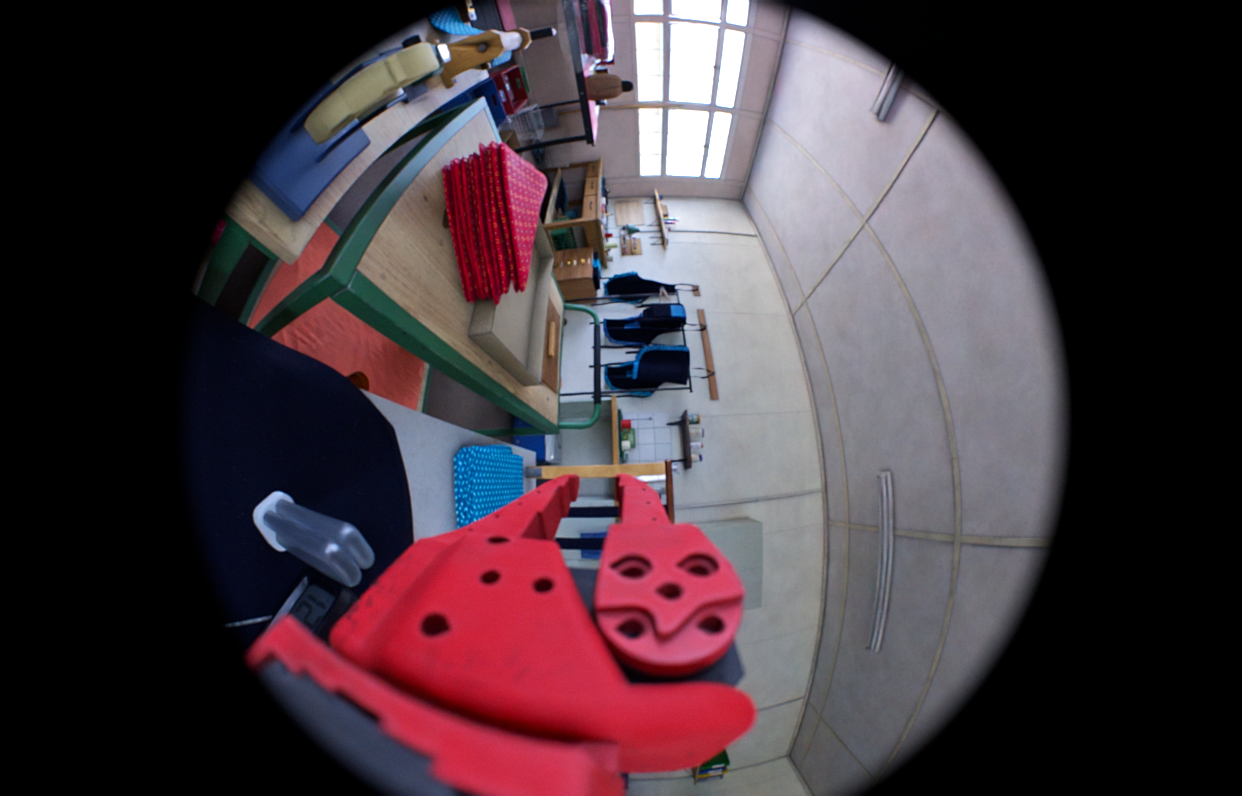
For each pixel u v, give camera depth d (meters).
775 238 2.734
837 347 2.049
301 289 0.142
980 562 0.539
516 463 0.541
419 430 0.302
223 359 0.055
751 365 2.675
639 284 2.898
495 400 0.529
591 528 1.879
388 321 0.227
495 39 0.102
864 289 1.547
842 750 0.790
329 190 0.093
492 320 0.391
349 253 0.151
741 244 3.089
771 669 1.897
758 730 1.651
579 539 0.641
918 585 0.972
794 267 2.501
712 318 2.828
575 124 2.183
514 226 0.313
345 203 0.498
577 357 2.812
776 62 1.034
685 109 1.958
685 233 3.171
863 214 1.274
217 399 0.052
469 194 0.279
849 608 1.632
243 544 0.060
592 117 1.025
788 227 2.387
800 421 2.504
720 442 2.517
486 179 0.267
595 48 0.539
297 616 0.076
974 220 0.407
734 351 2.722
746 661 1.960
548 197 3.030
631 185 3.220
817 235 1.942
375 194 0.167
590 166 2.673
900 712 0.556
